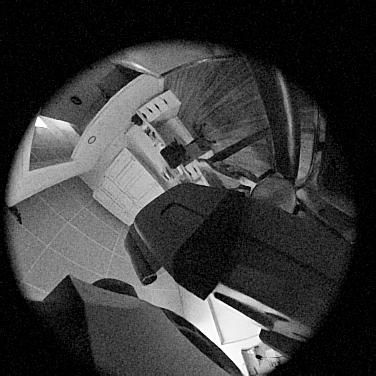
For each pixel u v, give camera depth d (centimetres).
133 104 70.0
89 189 170.5
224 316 139.1
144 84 40.7
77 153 67.8
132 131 130.4
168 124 138.0
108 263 137.5
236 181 24.7
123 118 88.6
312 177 11.9
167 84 51.2
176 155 114.4
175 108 91.2
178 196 7.2
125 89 36.0
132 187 178.6
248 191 7.7
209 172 42.4
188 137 163.3
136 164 151.2
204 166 42.6
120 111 67.7
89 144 78.0
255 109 26.9
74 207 115.5
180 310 194.2
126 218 222.1
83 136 55.8
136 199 197.0
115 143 135.1
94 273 99.5
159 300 174.9
